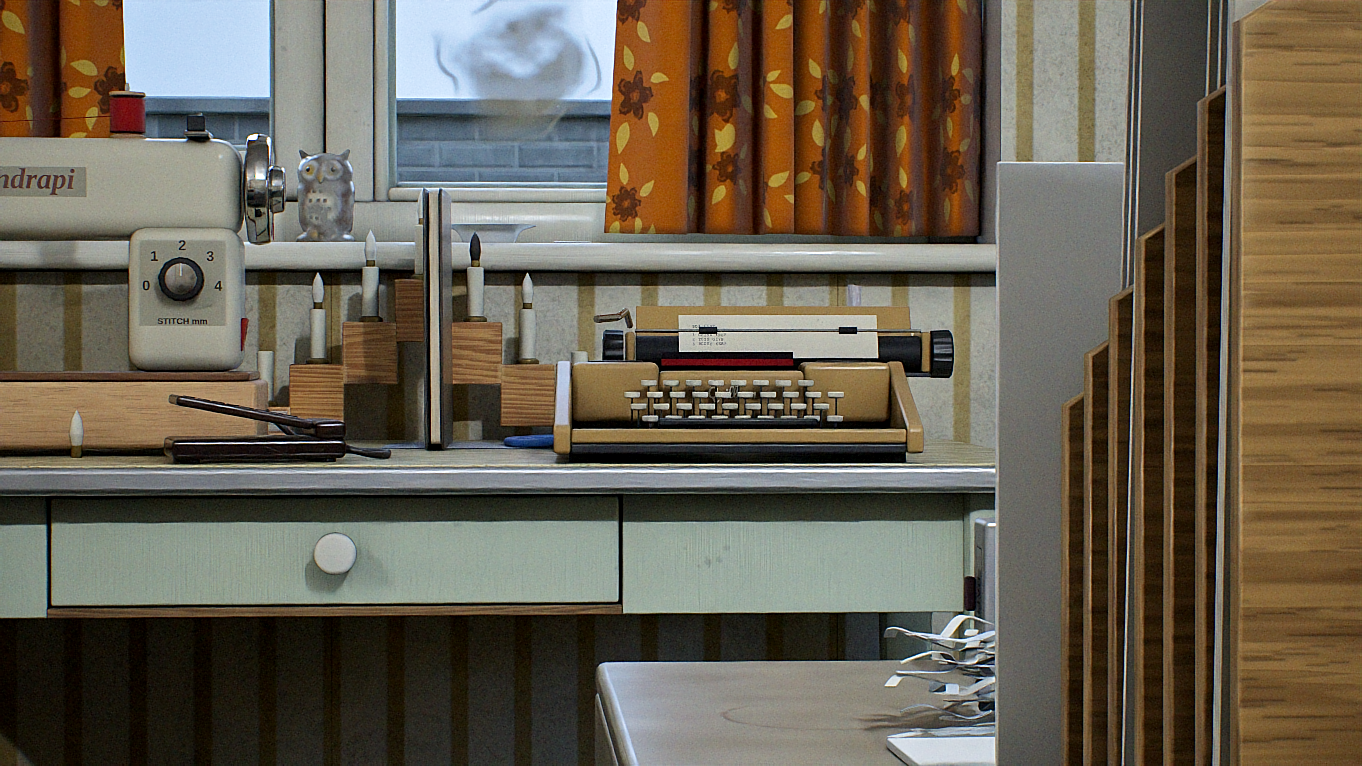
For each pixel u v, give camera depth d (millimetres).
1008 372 658
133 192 2307
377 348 2605
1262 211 471
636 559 2155
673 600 2158
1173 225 519
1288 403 472
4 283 2662
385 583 2139
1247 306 471
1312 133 471
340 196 2724
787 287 2716
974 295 2729
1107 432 591
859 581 2168
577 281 2701
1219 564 487
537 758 2705
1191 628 520
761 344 2324
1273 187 471
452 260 2648
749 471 2115
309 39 2832
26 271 2727
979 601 990
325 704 2690
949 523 2172
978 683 851
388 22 2854
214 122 7421
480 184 2863
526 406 2615
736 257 2667
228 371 2361
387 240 2826
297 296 2682
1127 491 568
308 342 2683
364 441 2621
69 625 2671
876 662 1032
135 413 2262
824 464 2123
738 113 2782
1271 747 473
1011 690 660
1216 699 490
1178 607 520
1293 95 471
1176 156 550
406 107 7427
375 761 2694
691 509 2158
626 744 821
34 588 2122
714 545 2159
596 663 2708
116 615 2127
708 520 2159
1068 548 616
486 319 2626
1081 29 2733
